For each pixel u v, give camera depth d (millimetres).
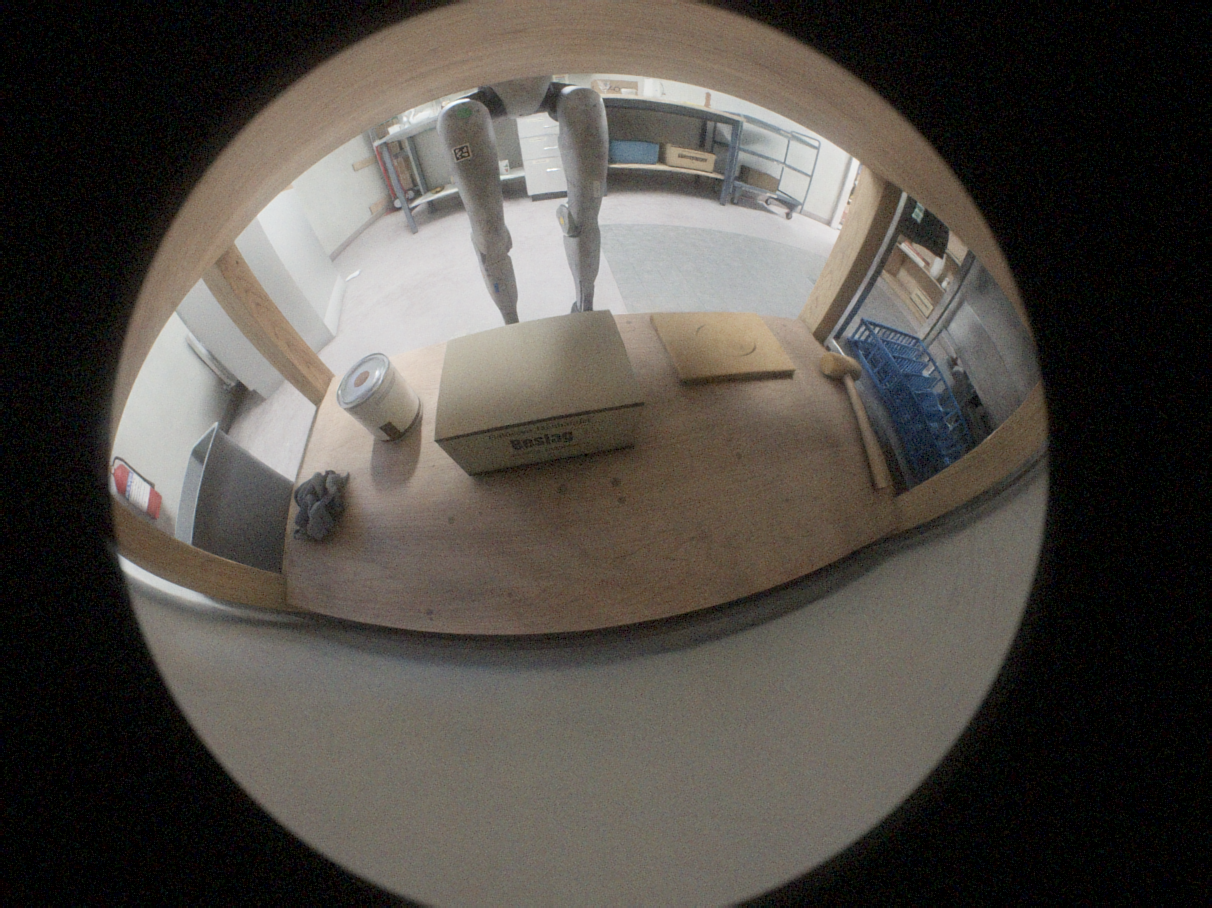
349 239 1904
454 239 1342
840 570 437
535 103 242
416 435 433
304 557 346
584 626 307
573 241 592
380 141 736
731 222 1360
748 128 1065
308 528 314
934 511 221
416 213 1931
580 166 380
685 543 342
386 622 308
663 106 836
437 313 972
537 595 326
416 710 151
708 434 405
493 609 319
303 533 326
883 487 320
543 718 161
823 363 442
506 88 190
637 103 836
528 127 988
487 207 393
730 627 350
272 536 414
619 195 1569
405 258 1320
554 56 65
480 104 205
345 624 507
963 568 77
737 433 404
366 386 340
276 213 424
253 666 94
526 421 301
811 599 328
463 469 374
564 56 66
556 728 143
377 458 420
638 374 458
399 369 507
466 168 302
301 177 803
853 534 317
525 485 387
